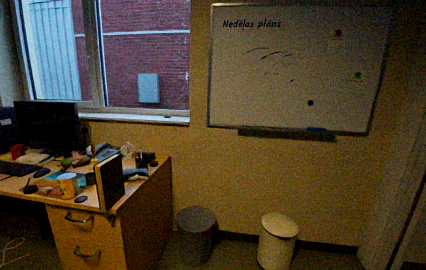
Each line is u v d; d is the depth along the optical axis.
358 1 1.020
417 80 1.023
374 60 1.076
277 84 1.200
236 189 1.455
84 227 0.869
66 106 1.272
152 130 1.433
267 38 1.138
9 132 1.386
